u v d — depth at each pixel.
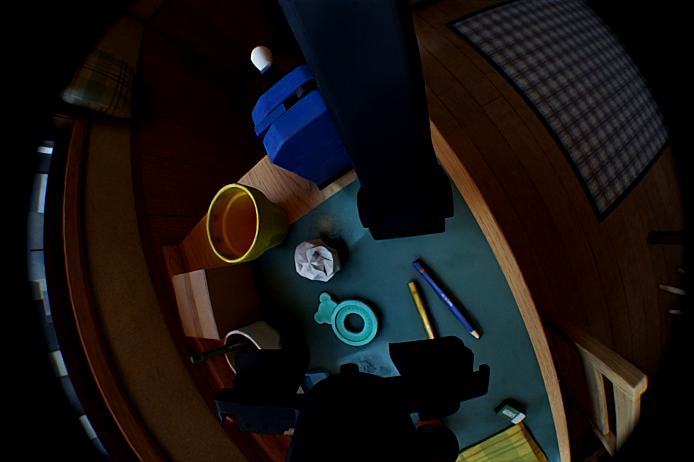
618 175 0.693
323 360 0.346
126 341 0.252
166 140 0.537
